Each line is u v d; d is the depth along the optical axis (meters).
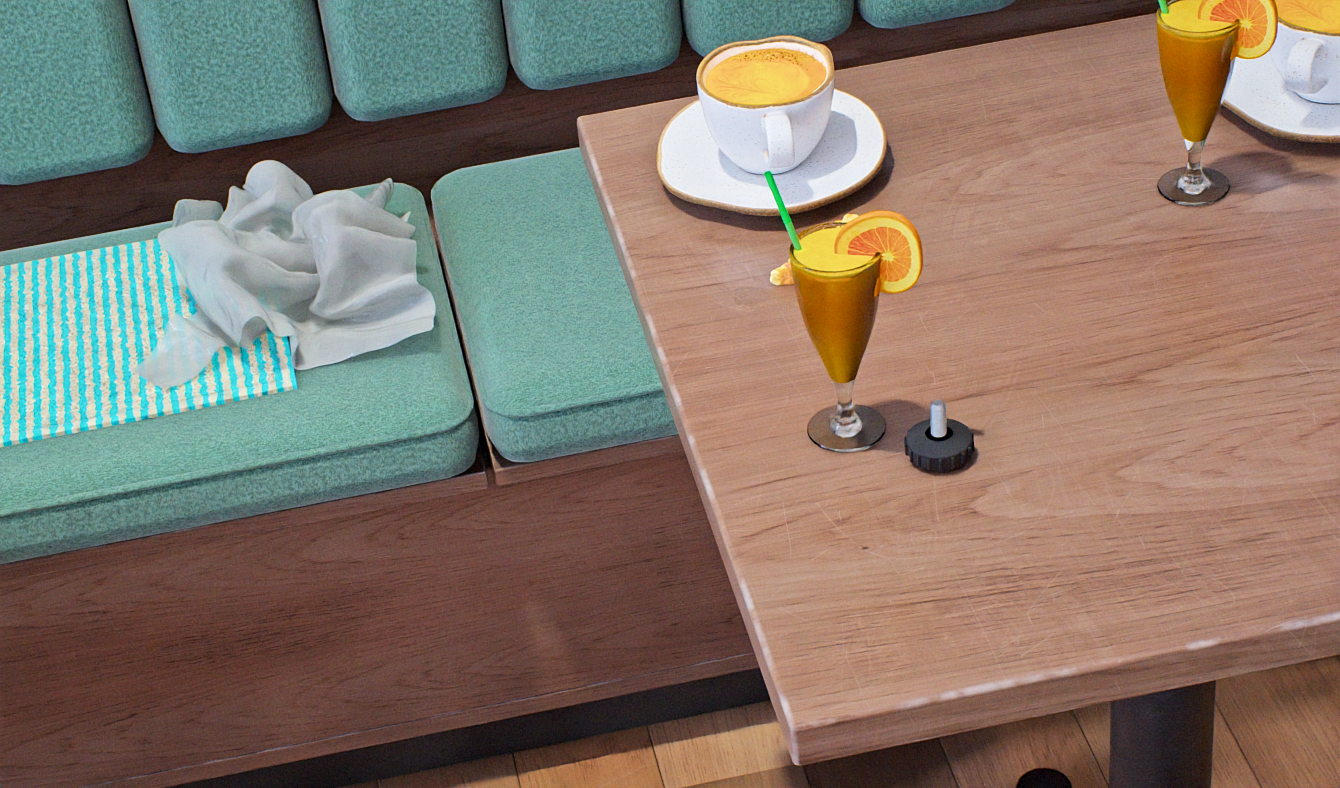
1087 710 2.440
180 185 2.497
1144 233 1.719
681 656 2.384
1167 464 1.529
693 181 1.796
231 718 2.325
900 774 2.397
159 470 2.112
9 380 2.208
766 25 2.437
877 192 1.788
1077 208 1.750
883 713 1.392
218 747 2.341
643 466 2.253
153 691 2.292
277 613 2.269
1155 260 1.694
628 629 2.354
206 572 2.230
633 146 1.864
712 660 2.395
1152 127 1.821
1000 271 1.700
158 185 2.492
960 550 1.485
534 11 2.386
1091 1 2.570
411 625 2.304
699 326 1.682
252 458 2.119
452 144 2.527
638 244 1.764
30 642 2.237
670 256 1.749
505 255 2.297
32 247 2.386
